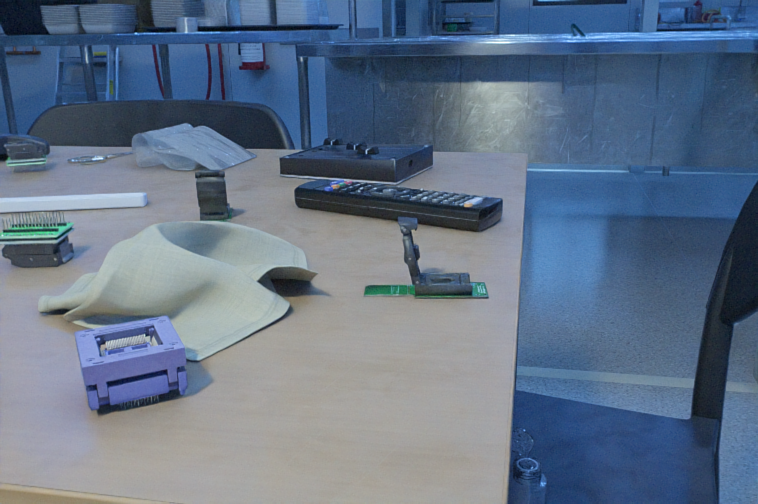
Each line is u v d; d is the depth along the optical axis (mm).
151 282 413
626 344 2139
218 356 386
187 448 302
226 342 401
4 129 5491
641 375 1945
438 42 2190
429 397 340
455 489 272
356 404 335
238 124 1147
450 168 891
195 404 337
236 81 5014
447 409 329
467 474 281
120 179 860
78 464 292
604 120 2434
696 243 3109
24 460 295
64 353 393
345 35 2954
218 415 327
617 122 2427
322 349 393
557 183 4341
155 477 282
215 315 433
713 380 846
